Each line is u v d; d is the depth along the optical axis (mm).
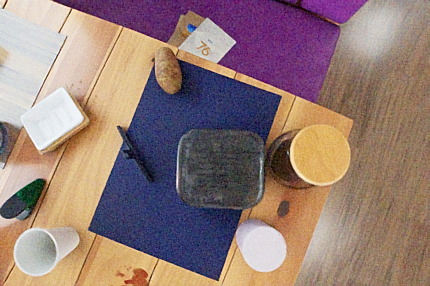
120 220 532
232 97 559
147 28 885
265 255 423
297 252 523
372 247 1240
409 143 1295
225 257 523
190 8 893
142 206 535
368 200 1265
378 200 1265
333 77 1334
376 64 1342
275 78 864
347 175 1279
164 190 538
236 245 526
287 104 557
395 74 1336
